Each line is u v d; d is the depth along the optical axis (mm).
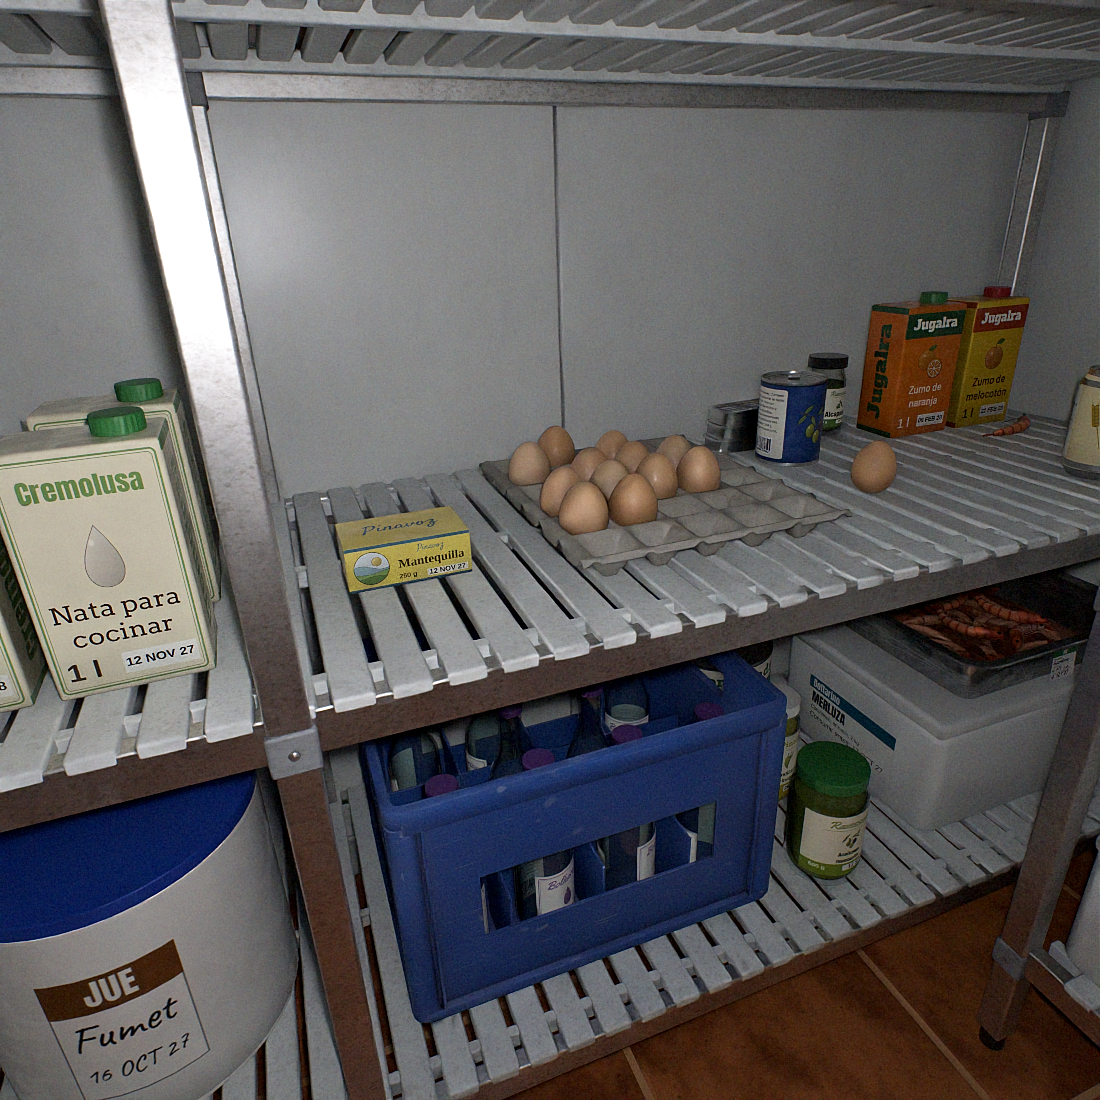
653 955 775
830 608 605
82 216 709
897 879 852
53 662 470
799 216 977
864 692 960
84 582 460
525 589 609
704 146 898
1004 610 986
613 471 687
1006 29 655
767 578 612
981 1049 840
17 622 477
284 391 830
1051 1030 857
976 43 709
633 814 709
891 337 941
